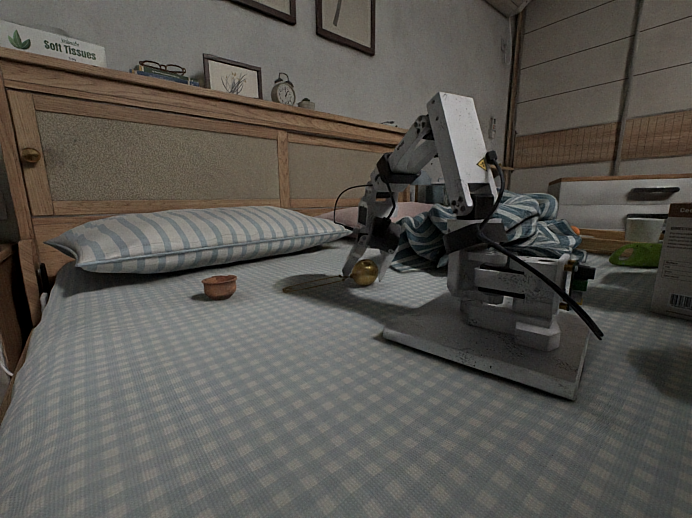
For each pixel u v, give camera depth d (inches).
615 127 89.34
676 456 7.25
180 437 7.99
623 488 6.46
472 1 88.05
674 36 77.82
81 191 35.23
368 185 18.74
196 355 12.24
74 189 34.83
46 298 26.67
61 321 16.03
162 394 9.92
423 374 10.77
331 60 62.00
